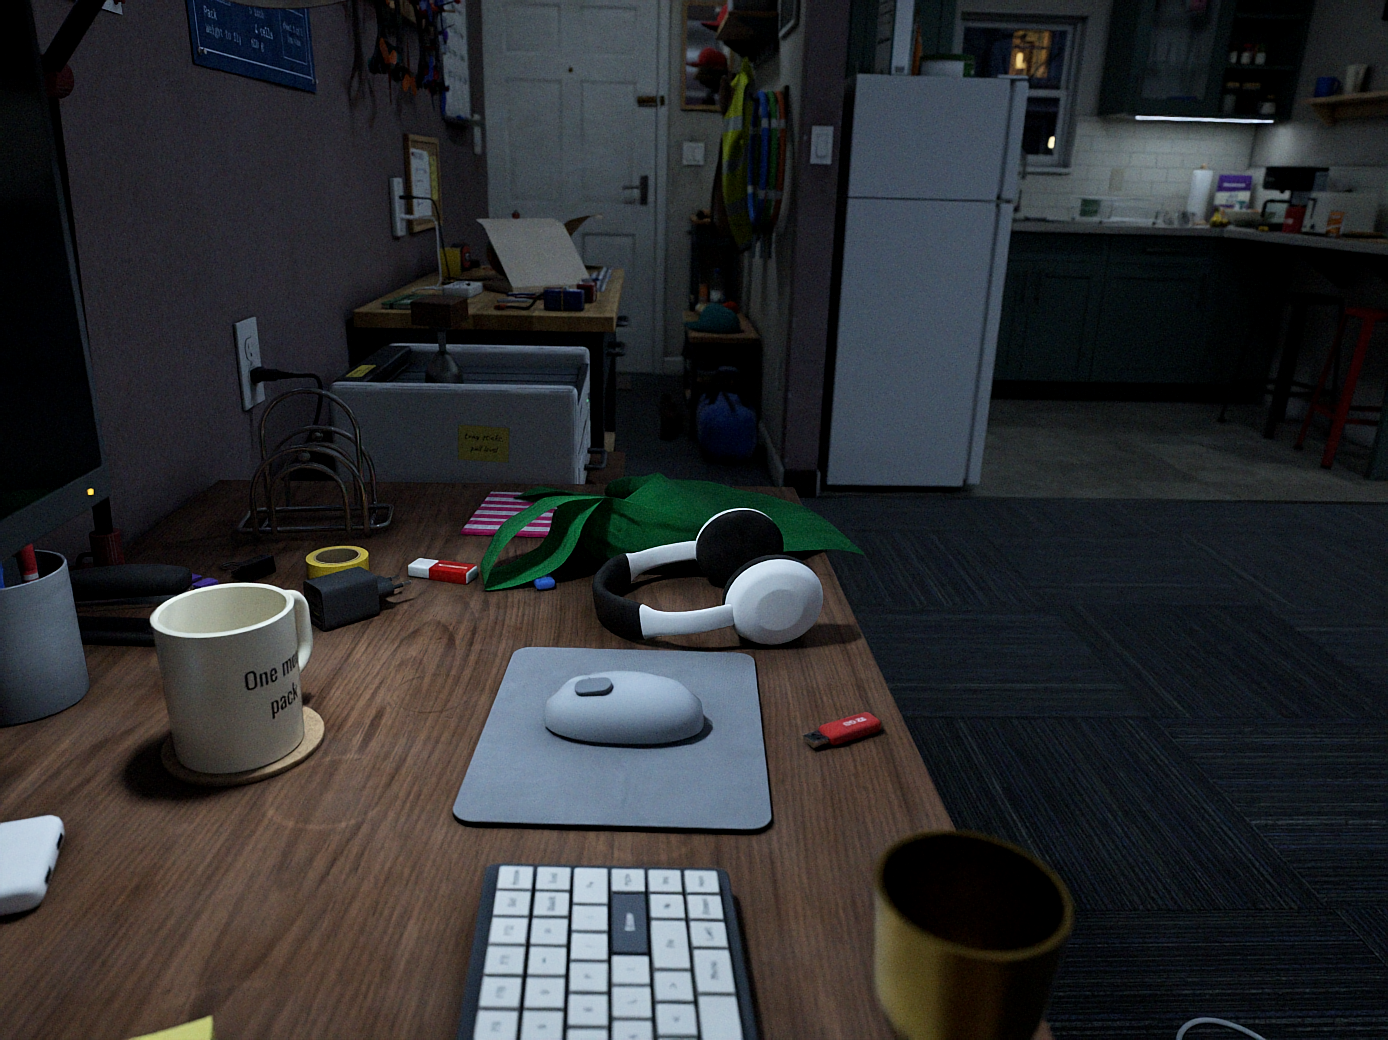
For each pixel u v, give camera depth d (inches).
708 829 23.33
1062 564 122.26
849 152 132.50
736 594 31.73
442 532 42.03
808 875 22.05
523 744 26.46
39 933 19.78
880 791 25.14
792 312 137.43
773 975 19.26
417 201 90.92
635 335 226.86
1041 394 214.22
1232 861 69.22
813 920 20.72
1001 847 12.83
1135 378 211.57
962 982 11.13
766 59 166.75
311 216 63.06
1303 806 75.61
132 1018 17.89
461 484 48.43
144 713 27.72
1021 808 74.44
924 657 97.52
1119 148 217.94
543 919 19.12
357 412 54.79
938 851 13.05
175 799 24.04
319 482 48.13
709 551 36.42
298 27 59.85
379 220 79.32
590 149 213.85
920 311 138.63
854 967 19.51
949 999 11.29
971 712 87.68
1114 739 84.04
